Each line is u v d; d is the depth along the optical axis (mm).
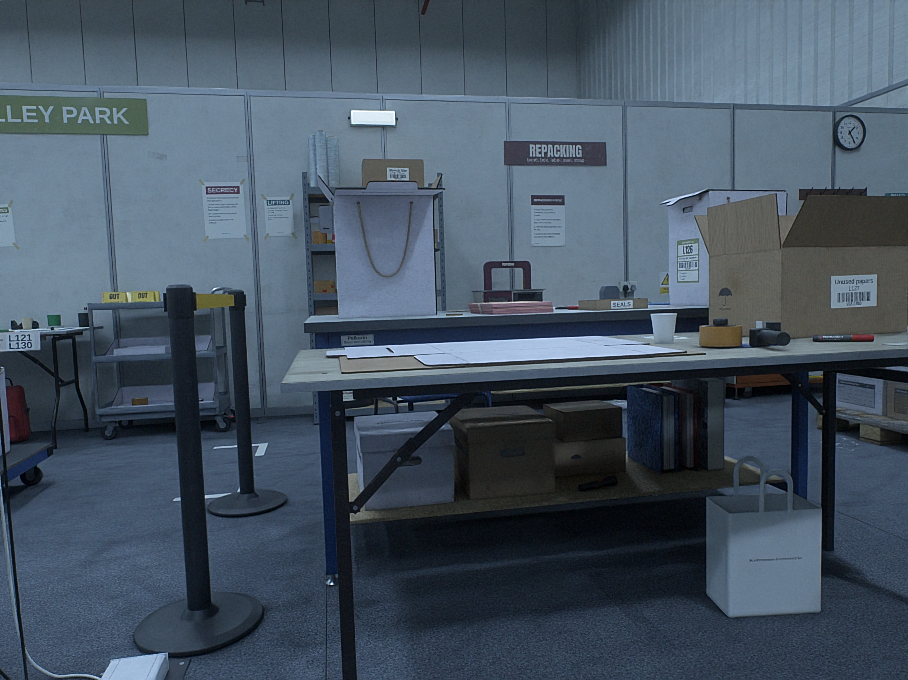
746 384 5104
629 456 2775
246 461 2832
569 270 5425
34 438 4473
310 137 4747
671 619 1767
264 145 4887
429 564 2177
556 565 2138
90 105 4631
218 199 4845
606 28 14937
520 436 2290
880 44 7712
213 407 4408
